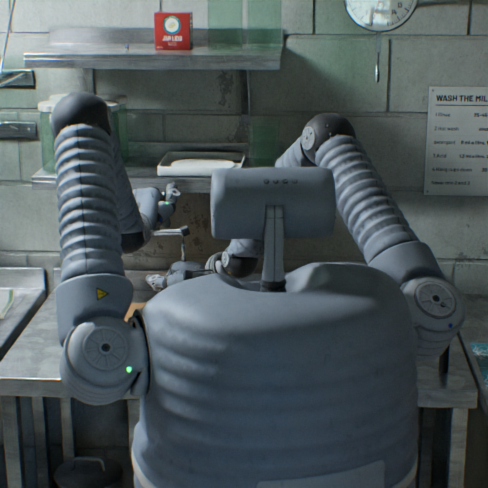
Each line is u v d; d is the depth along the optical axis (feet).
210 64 7.961
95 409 9.857
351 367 4.945
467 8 8.549
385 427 5.121
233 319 4.909
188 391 4.959
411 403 5.322
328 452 4.988
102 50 8.254
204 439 4.959
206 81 8.863
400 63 8.714
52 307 8.990
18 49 8.884
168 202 7.813
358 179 6.308
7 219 9.348
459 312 5.741
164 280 8.126
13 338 8.469
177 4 8.685
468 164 8.920
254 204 5.279
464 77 8.715
